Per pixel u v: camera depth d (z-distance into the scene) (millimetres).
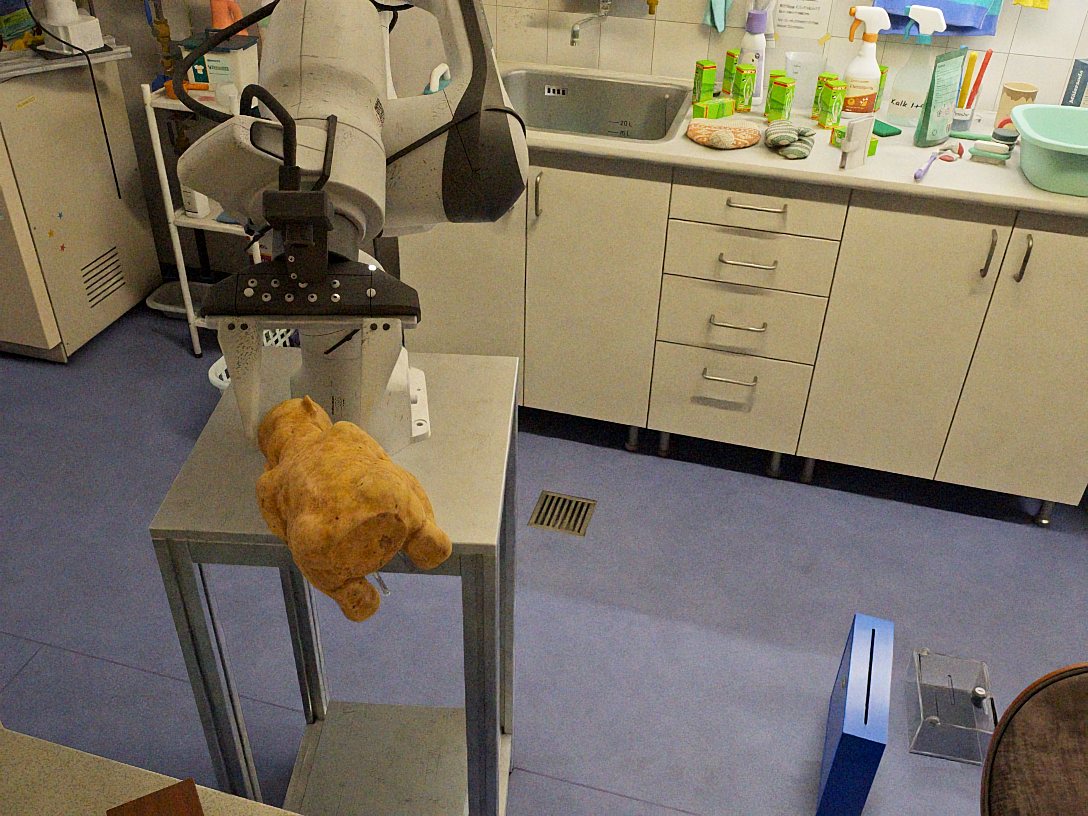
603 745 1980
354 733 1691
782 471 2737
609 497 2625
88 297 3126
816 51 2577
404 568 1114
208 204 2994
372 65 664
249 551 1110
